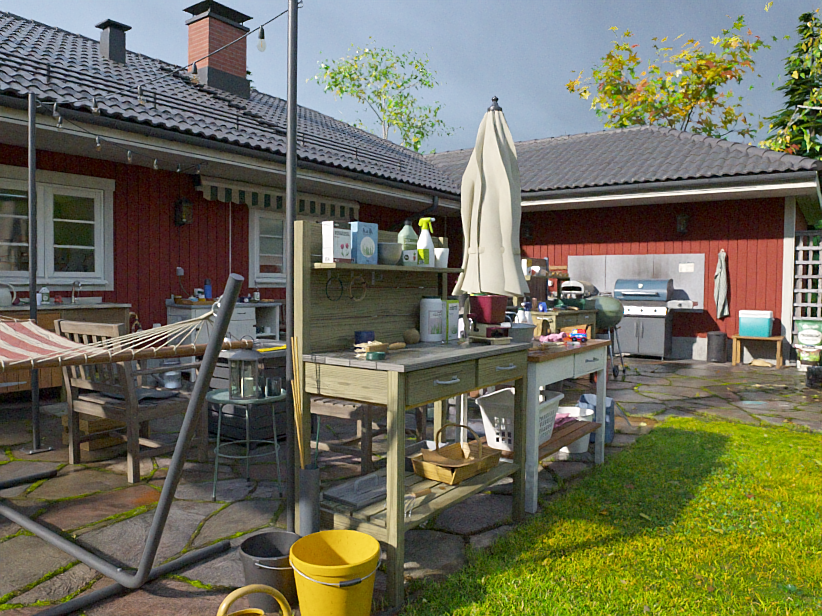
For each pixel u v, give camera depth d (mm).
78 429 3721
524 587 2264
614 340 9488
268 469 3682
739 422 4991
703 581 2299
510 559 2481
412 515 2255
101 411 3528
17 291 5793
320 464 3804
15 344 2989
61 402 5603
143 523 2820
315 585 1874
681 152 9559
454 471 2546
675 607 2096
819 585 2232
